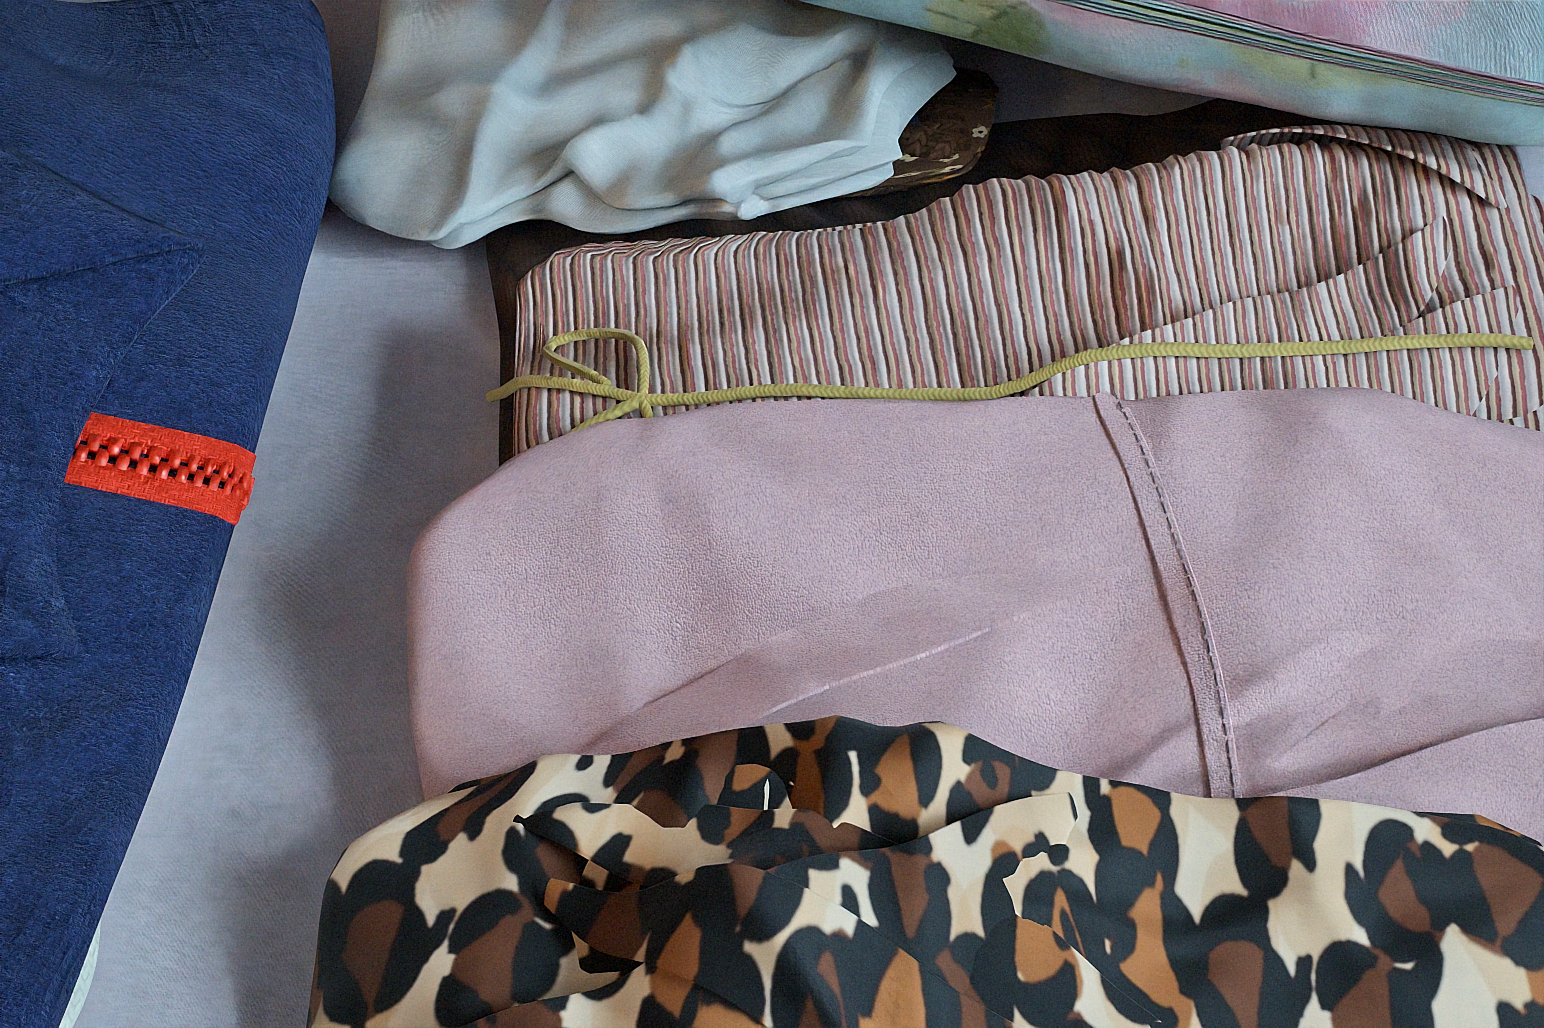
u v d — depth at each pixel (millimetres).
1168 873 501
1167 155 721
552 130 715
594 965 507
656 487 574
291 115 729
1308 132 631
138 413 603
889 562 564
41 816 515
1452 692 548
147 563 577
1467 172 621
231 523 594
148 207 671
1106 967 491
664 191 666
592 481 574
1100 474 566
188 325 627
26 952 484
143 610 567
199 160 691
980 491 567
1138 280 616
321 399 697
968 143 704
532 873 517
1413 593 555
